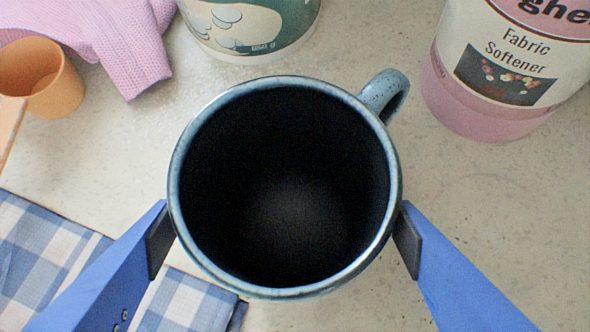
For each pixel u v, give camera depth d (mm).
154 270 149
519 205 256
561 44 178
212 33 272
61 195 269
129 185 270
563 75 197
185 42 308
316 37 306
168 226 167
